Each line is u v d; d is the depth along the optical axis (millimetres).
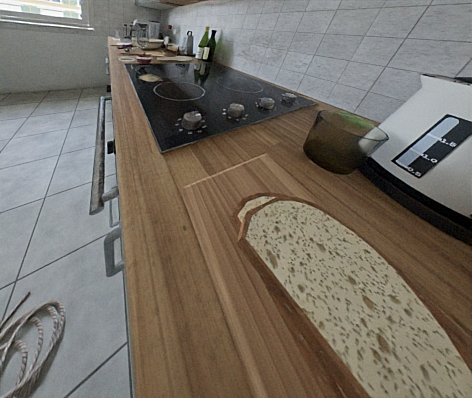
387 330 83
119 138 242
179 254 125
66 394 360
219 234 132
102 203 271
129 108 331
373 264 109
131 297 103
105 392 366
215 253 120
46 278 514
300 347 85
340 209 176
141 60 742
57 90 1800
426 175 182
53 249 579
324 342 78
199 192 164
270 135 299
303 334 84
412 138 200
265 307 98
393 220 172
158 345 88
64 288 499
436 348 80
